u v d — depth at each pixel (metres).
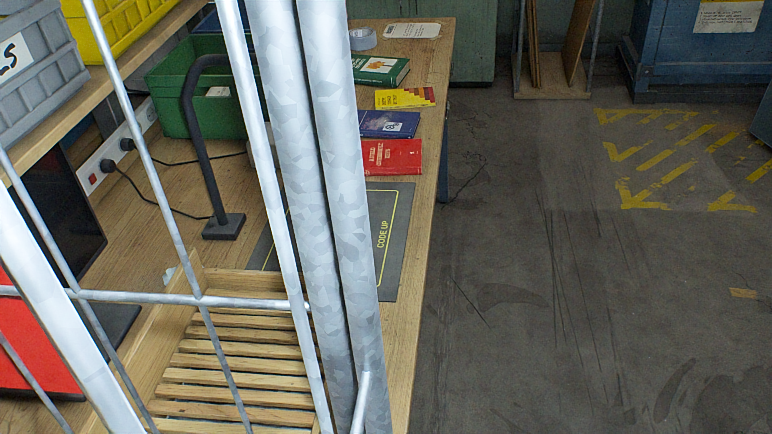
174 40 3.924
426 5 3.376
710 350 2.032
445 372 2.038
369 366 0.328
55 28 0.883
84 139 1.865
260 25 0.238
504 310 2.240
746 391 1.899
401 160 1.492
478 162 3.043
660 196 2.717
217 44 1.801
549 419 1.870
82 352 0.085
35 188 0.989
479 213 2.712
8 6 0.888
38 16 0.840
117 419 0.094
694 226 2.539
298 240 0.311
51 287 0.078
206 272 1.052
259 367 0.915
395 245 1.266
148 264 1.278
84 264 1.119
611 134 3.164
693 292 2.245
